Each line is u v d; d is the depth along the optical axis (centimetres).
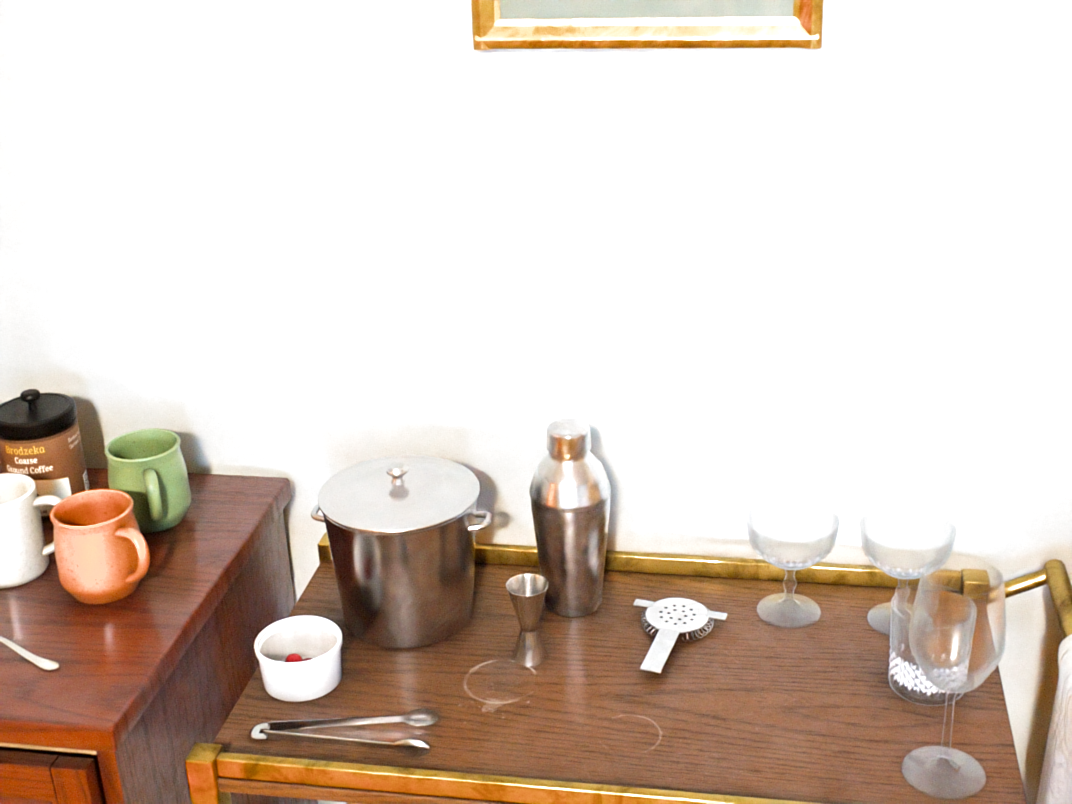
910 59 145.3
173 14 156.8
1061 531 163.5
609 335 163.3
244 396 174.9
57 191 167.9
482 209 159.8
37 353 177.5
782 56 147.4
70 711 133.1
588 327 163.4
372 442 174.4
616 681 148.0
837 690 145.3
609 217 157.6
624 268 159.7
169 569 156.0
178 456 163.0
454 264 163.0
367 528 147.4
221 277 168.8
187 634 146.4
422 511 149.4
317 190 162.3
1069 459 159.8
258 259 167.0
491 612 160.8
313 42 155.3
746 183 153.4
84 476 169.3
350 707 145.6
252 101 159.3
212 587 152.8
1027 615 168.6
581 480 152.1
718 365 162.5
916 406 160.4
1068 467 160.2
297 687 145.8
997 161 148.0
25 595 152.2
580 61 151.2
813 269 156.0
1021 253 151.4
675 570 166.4
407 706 145.4
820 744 137.5
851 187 151.7
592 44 148.0
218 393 175.3
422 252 163.1
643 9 146.5
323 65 156.2
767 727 140.2
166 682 145.4
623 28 147.1
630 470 169.9
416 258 163.6
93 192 167.2
